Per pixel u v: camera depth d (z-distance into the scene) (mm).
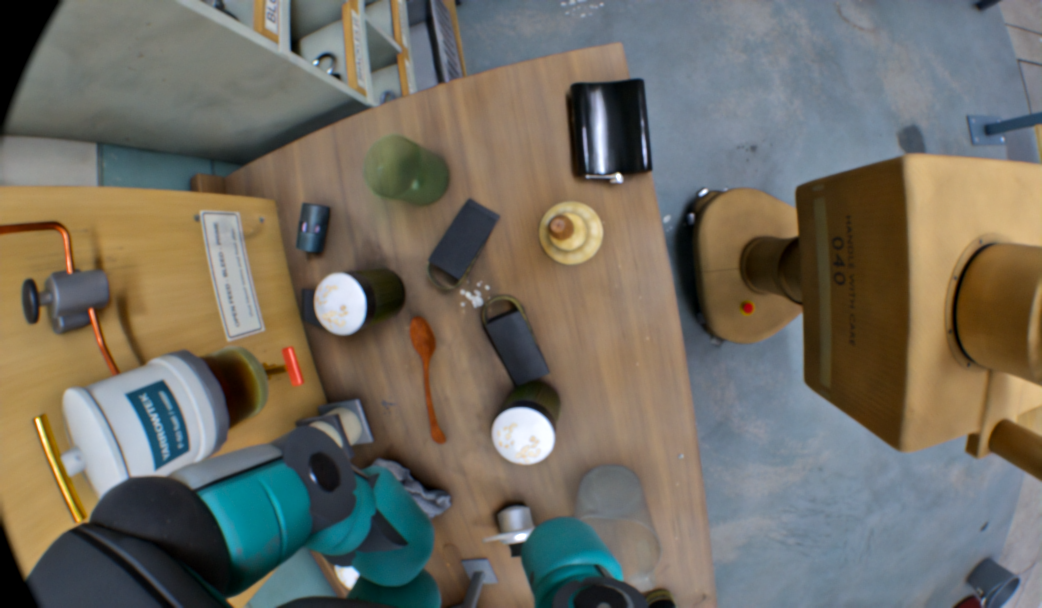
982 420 397
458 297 532
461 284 529
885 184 383
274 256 489
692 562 622
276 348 470
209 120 374
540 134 493
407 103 480
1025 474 1668
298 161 490
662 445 576
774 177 1360
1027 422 889
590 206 512
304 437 73
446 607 643
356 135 486
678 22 1247
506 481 586
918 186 344
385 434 571
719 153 1344
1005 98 1262
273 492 56
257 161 486
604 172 481
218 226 383
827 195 511
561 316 539
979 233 353
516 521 544
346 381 554
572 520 119
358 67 505
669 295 535
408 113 483
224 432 266
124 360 236
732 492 1601
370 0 666
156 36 190
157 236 289
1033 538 1801
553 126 491
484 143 494
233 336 394
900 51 1246
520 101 484
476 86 478
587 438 573
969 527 1717
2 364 97
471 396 559
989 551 1779
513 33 1250
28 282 114
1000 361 314
